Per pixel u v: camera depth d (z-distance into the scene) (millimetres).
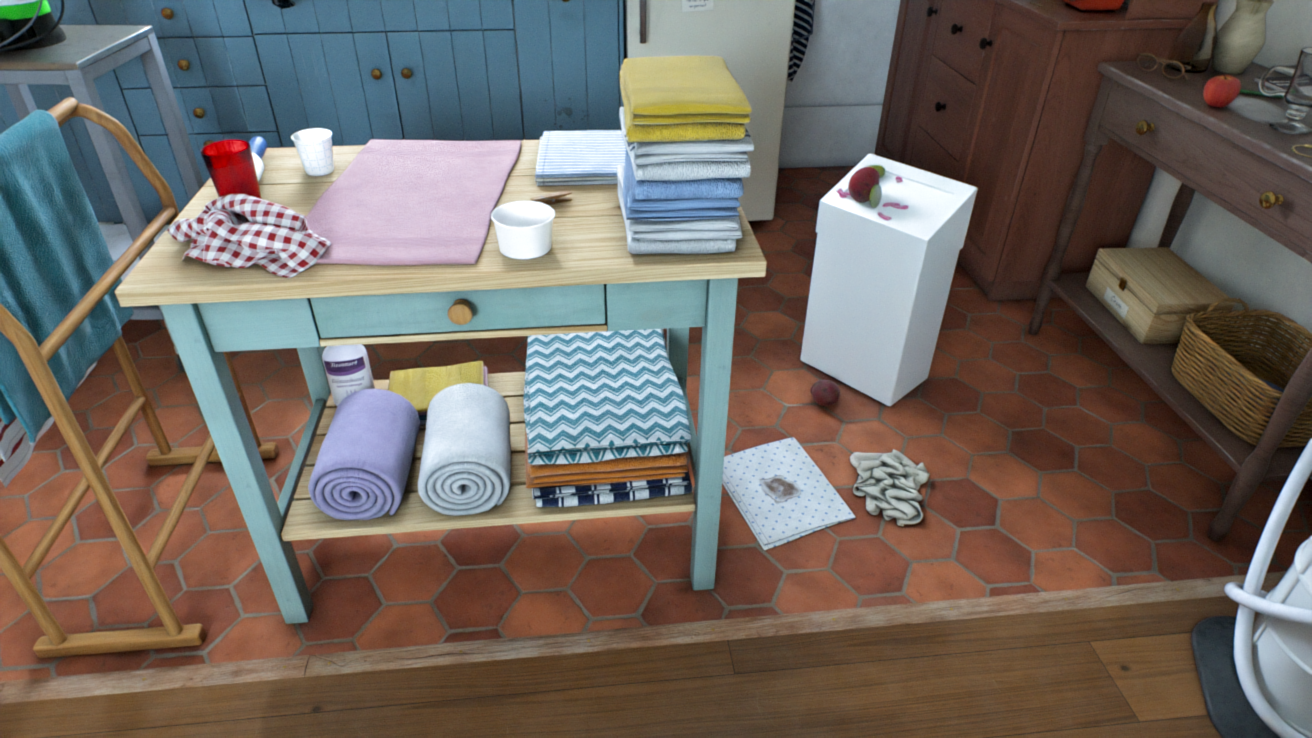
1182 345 1955
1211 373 1865
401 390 1785
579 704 1488
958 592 1701
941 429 2131
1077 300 2284
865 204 2050
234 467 1384
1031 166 2401
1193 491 1950
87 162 2693
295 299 1232
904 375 2177
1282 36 2008
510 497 1580
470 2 2539
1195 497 1934
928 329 2158
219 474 1974
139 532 1820
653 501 1574
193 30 2501
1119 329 2163
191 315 1212
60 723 1451
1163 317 2061
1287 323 1930
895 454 2023
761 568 1749
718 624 1629
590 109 2770
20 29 1885
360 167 1503
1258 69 2018
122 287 1153
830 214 2084
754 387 2274
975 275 2768
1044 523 1862
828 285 2186
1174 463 2031
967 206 1987
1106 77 2071
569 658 1566
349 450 1480
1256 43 1927
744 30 2646
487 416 1583
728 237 1225
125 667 1543
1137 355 2065
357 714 1469
